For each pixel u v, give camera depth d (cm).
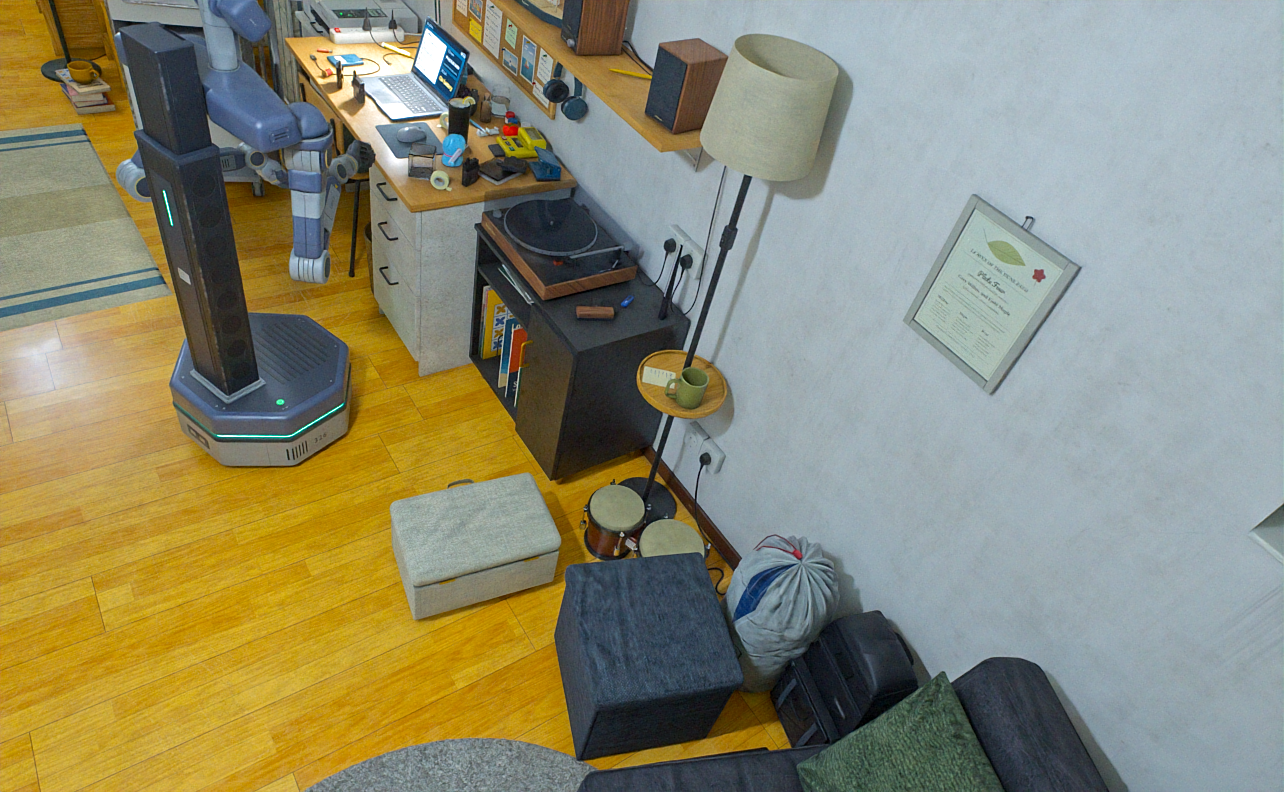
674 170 234.5
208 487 246.3
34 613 209.4
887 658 191.9
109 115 375.3
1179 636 150.8
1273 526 136.6
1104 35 132.8
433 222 254.1
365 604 229.9
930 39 158.1
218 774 191.9
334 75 292.2
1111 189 138.6
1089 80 136.6
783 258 208.1
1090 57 135.5
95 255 306.9
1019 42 144.3
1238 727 146.6
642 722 201.6
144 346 280.7
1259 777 146.0
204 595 222.1
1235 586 140.2
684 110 198.1
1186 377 137.2
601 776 174.0
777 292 213.5
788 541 204.2
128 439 252.5
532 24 233.6
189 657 209.5
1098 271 144.2
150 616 215.0
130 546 227.7
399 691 214.5
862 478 207.0
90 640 207.5
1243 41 118.1
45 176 333.9
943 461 184.3
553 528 230.1
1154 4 125.9
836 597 205.2
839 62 177.0
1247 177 122.3
